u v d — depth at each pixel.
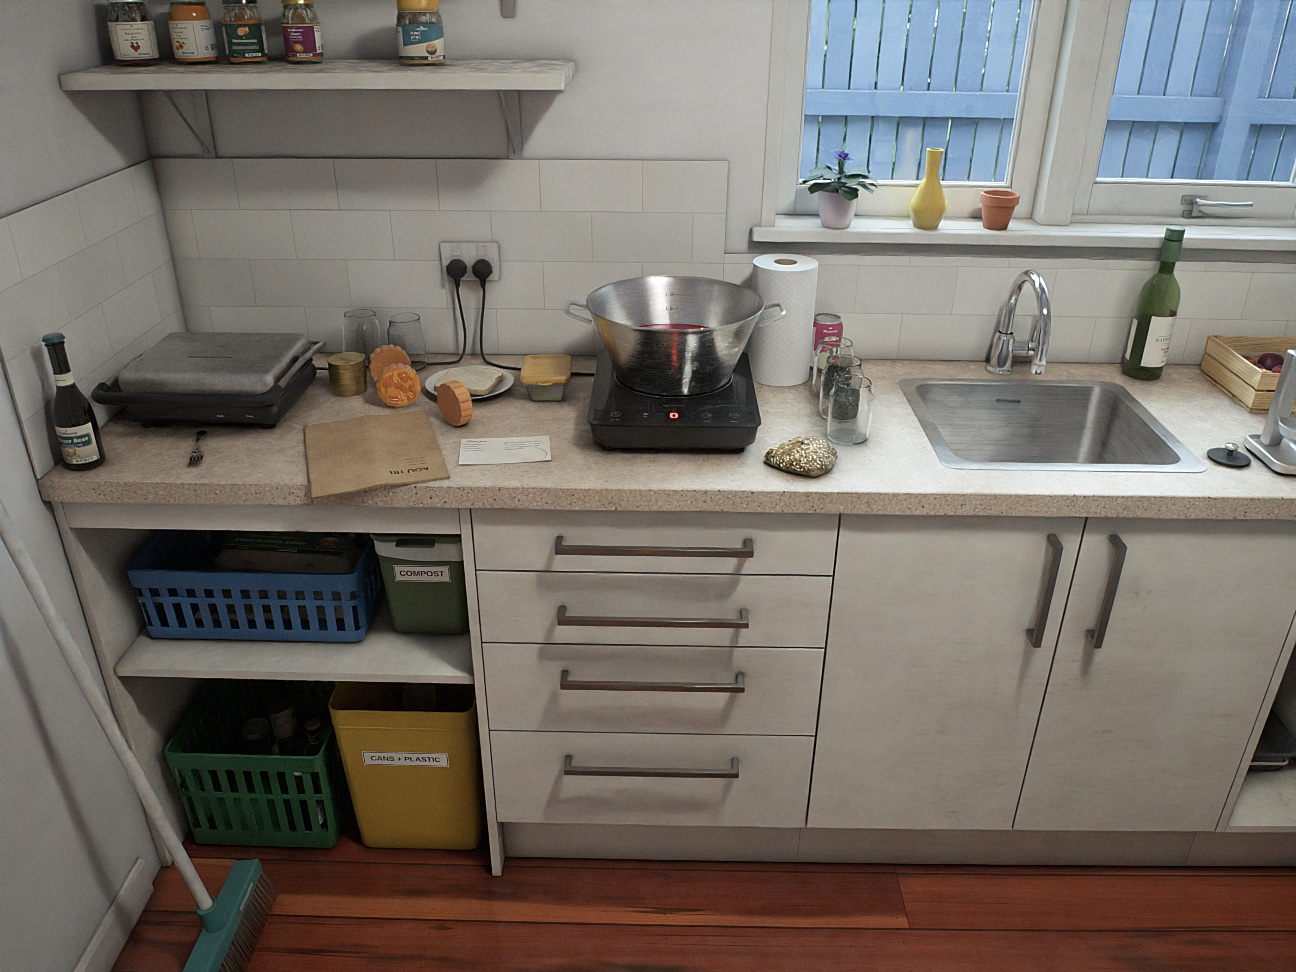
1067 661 1.767
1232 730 1.832
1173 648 1.750
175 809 2.071
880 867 2.064
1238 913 1.958
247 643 1.897
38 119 1.607
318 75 1.648
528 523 1.659
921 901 1.989
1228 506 1.600
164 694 2.021
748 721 1.841
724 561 1.686
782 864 2.071
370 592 1.938
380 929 1.923
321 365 2.075
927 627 1.739
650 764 1.893
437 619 1.907
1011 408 2.025
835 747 1.865
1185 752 1.858
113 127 1.832
